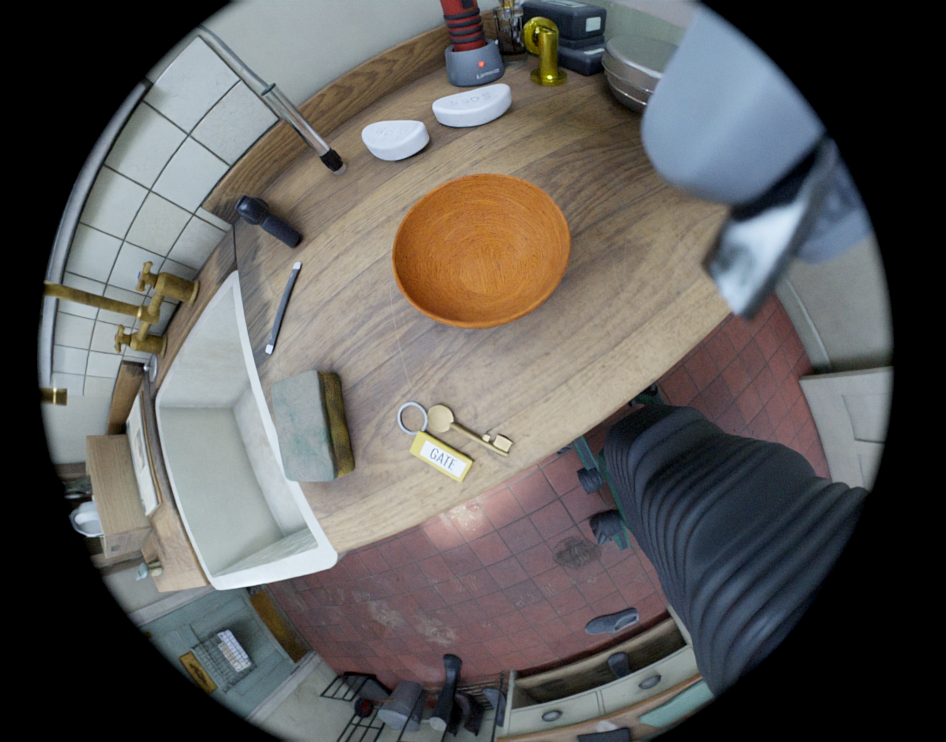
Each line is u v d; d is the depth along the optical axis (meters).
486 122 0.232
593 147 0.204
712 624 0.139
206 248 0.324
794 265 0.638
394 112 0.275
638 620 0.757
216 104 0.160
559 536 0.936
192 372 0.380
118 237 0.176
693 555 0.223
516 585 0.932
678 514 0.289
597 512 0.920
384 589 1.054
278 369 0.246
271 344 0.246
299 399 0.196
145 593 0.458
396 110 0.275
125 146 0.103
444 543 1.034
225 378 0.468
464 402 0.198
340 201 0.261
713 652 0.111
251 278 0.282
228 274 0.319
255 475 0.520
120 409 0.362
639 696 0.374
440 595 0.994
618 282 0.184
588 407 0.178
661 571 0.330
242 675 0.521
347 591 1.092
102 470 0.262
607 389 0.177
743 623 0.104
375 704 0.905
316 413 0.190
